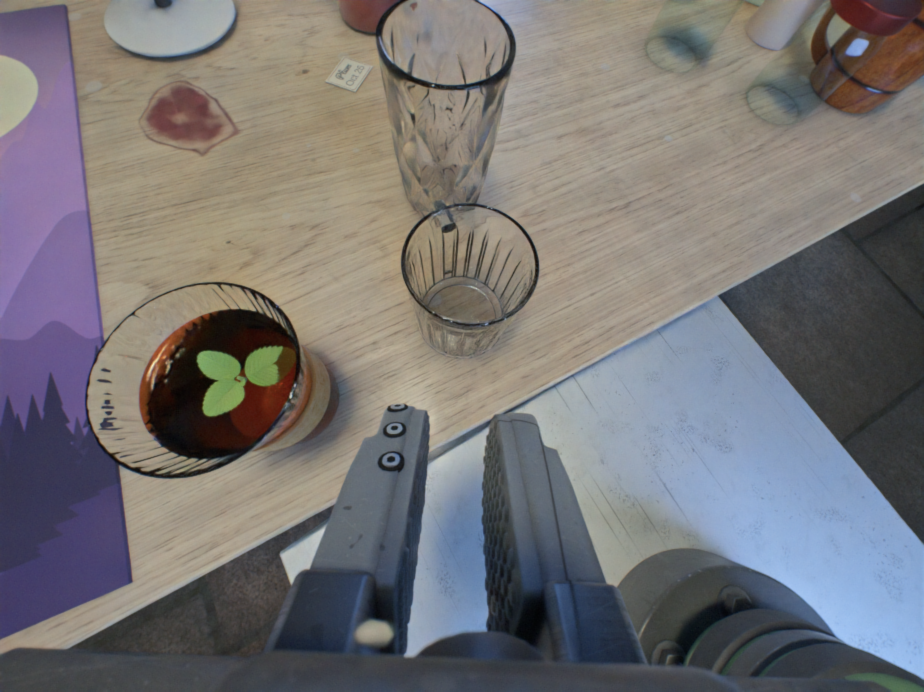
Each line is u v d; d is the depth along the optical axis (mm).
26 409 226
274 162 307
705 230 321
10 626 191
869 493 319
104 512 211
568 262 298
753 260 315
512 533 57
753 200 338
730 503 306
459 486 293
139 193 286
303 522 882
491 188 317
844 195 350
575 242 305
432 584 269
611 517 295
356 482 62
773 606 242
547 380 263
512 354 268
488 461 90
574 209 317
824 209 341
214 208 287
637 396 331
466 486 293
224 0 354
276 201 294
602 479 304
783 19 391
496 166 325
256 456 231
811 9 380
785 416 336
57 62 320
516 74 367
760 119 376
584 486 301
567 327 279
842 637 280
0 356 235
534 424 82
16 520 206
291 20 366
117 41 326
